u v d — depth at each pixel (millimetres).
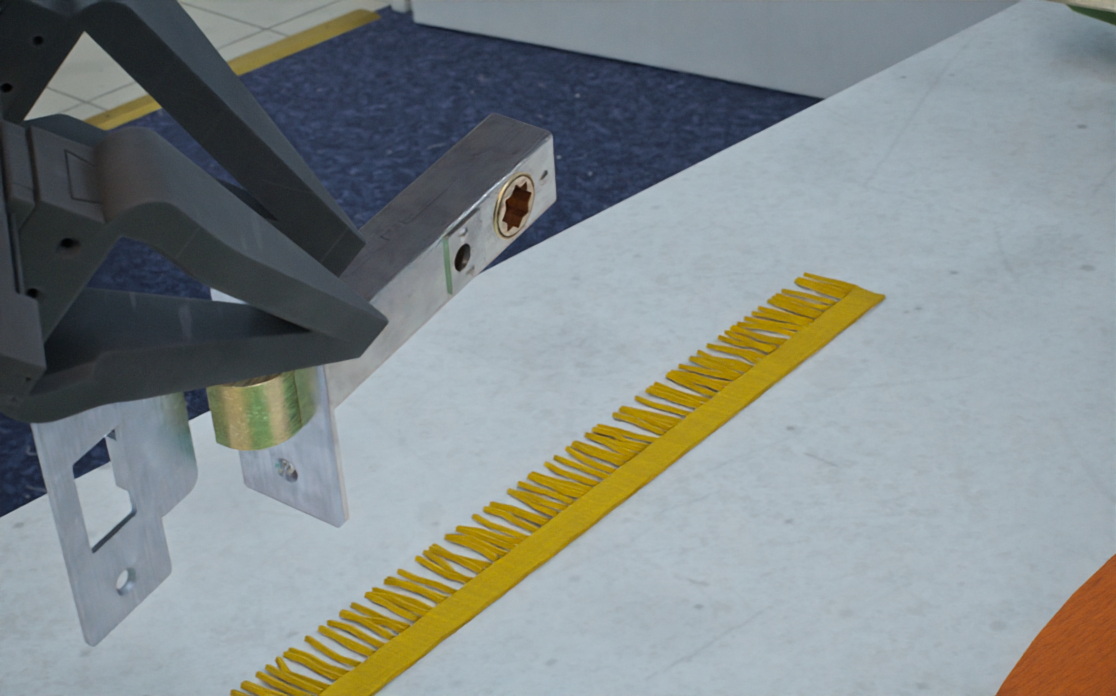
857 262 1088
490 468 954
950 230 1110
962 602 853
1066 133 1197
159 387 439
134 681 843
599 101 3306
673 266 1096
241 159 466
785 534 899
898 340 1023
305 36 3583
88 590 470
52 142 408
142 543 480
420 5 3575
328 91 3402
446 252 509
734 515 913
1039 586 858
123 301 440
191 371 443
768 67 3274
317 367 472
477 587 878
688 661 834
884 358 1010
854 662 826
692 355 1023
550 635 853
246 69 3493
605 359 1025
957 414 966
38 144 405
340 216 480
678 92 3316
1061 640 820
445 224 507
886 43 3153
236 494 949
